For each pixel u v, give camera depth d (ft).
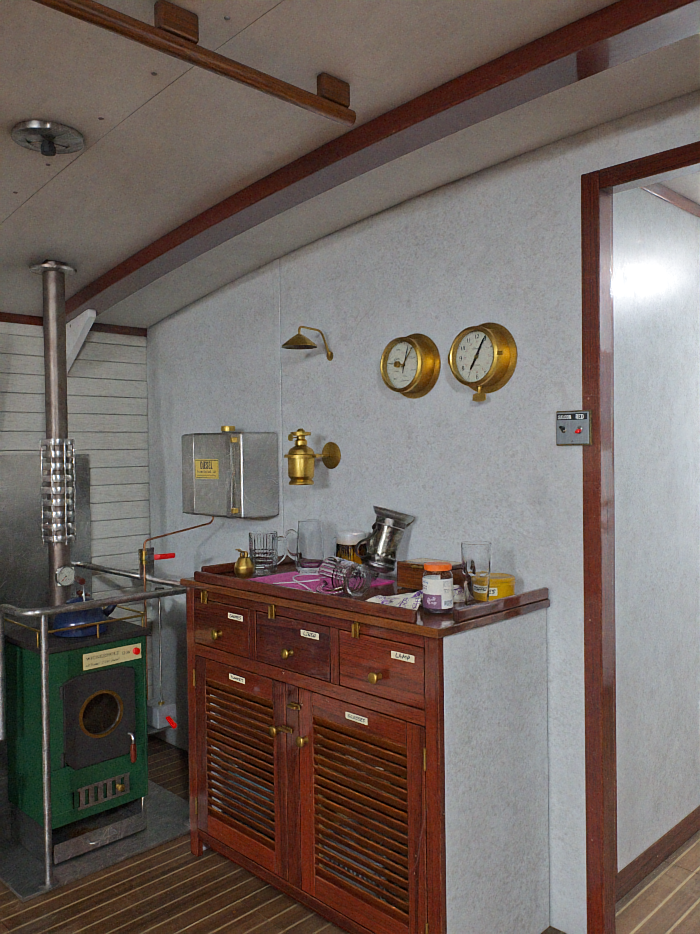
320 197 7.451
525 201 6.737
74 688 7.810
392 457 7.904
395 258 7.811
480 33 4.846
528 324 6.744
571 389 6.468
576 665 6.498
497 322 6.969
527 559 6.808
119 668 8.152
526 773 6.465
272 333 9.212
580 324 6.397
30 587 10.046
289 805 6.881
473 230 7.130
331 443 8.510
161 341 10.951
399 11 4.581
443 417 7.428
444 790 5.703
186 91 5.382
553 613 6.639
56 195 6.916
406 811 6.099
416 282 7.625
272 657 7.002
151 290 9.733
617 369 7.063
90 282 9.209
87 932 6.734
